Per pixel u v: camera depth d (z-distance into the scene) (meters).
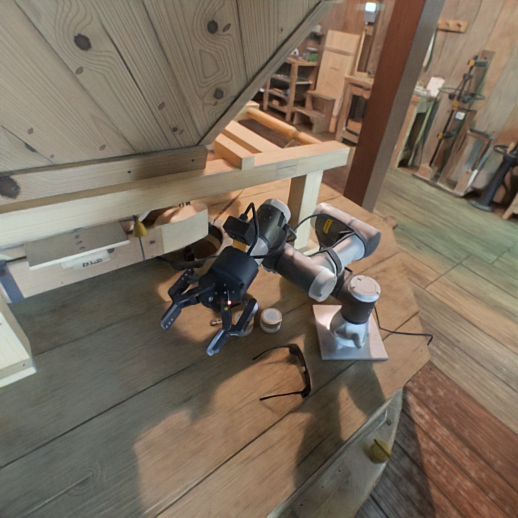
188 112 0.719
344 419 0.795
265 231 0.561
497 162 3.376
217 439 0.722
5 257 0.845
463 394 1.558
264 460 0.701
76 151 0.656
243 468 0.683
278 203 0.596
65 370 0.806
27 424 0.700
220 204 1.565
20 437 0.679
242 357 0.902
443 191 3.567
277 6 0.596
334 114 4.739
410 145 3.989
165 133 0.740
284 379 0.863
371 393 0.861
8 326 0.722
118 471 0.652
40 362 0.815
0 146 0.564
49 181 0.647
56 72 0.502
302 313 1.063
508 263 2.550
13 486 0.613
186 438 0.716
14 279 0.862
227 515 0.617
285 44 0.677
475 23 3.180
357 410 0.818
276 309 1.002
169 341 0.913
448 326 1.915
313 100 4.921
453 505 1.187
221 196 1.630
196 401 0.785
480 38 3.182
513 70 3.052
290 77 4.758
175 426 0.733
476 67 3.254
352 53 4.269
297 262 0.606
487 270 2.439
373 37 4.036
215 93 0.709
